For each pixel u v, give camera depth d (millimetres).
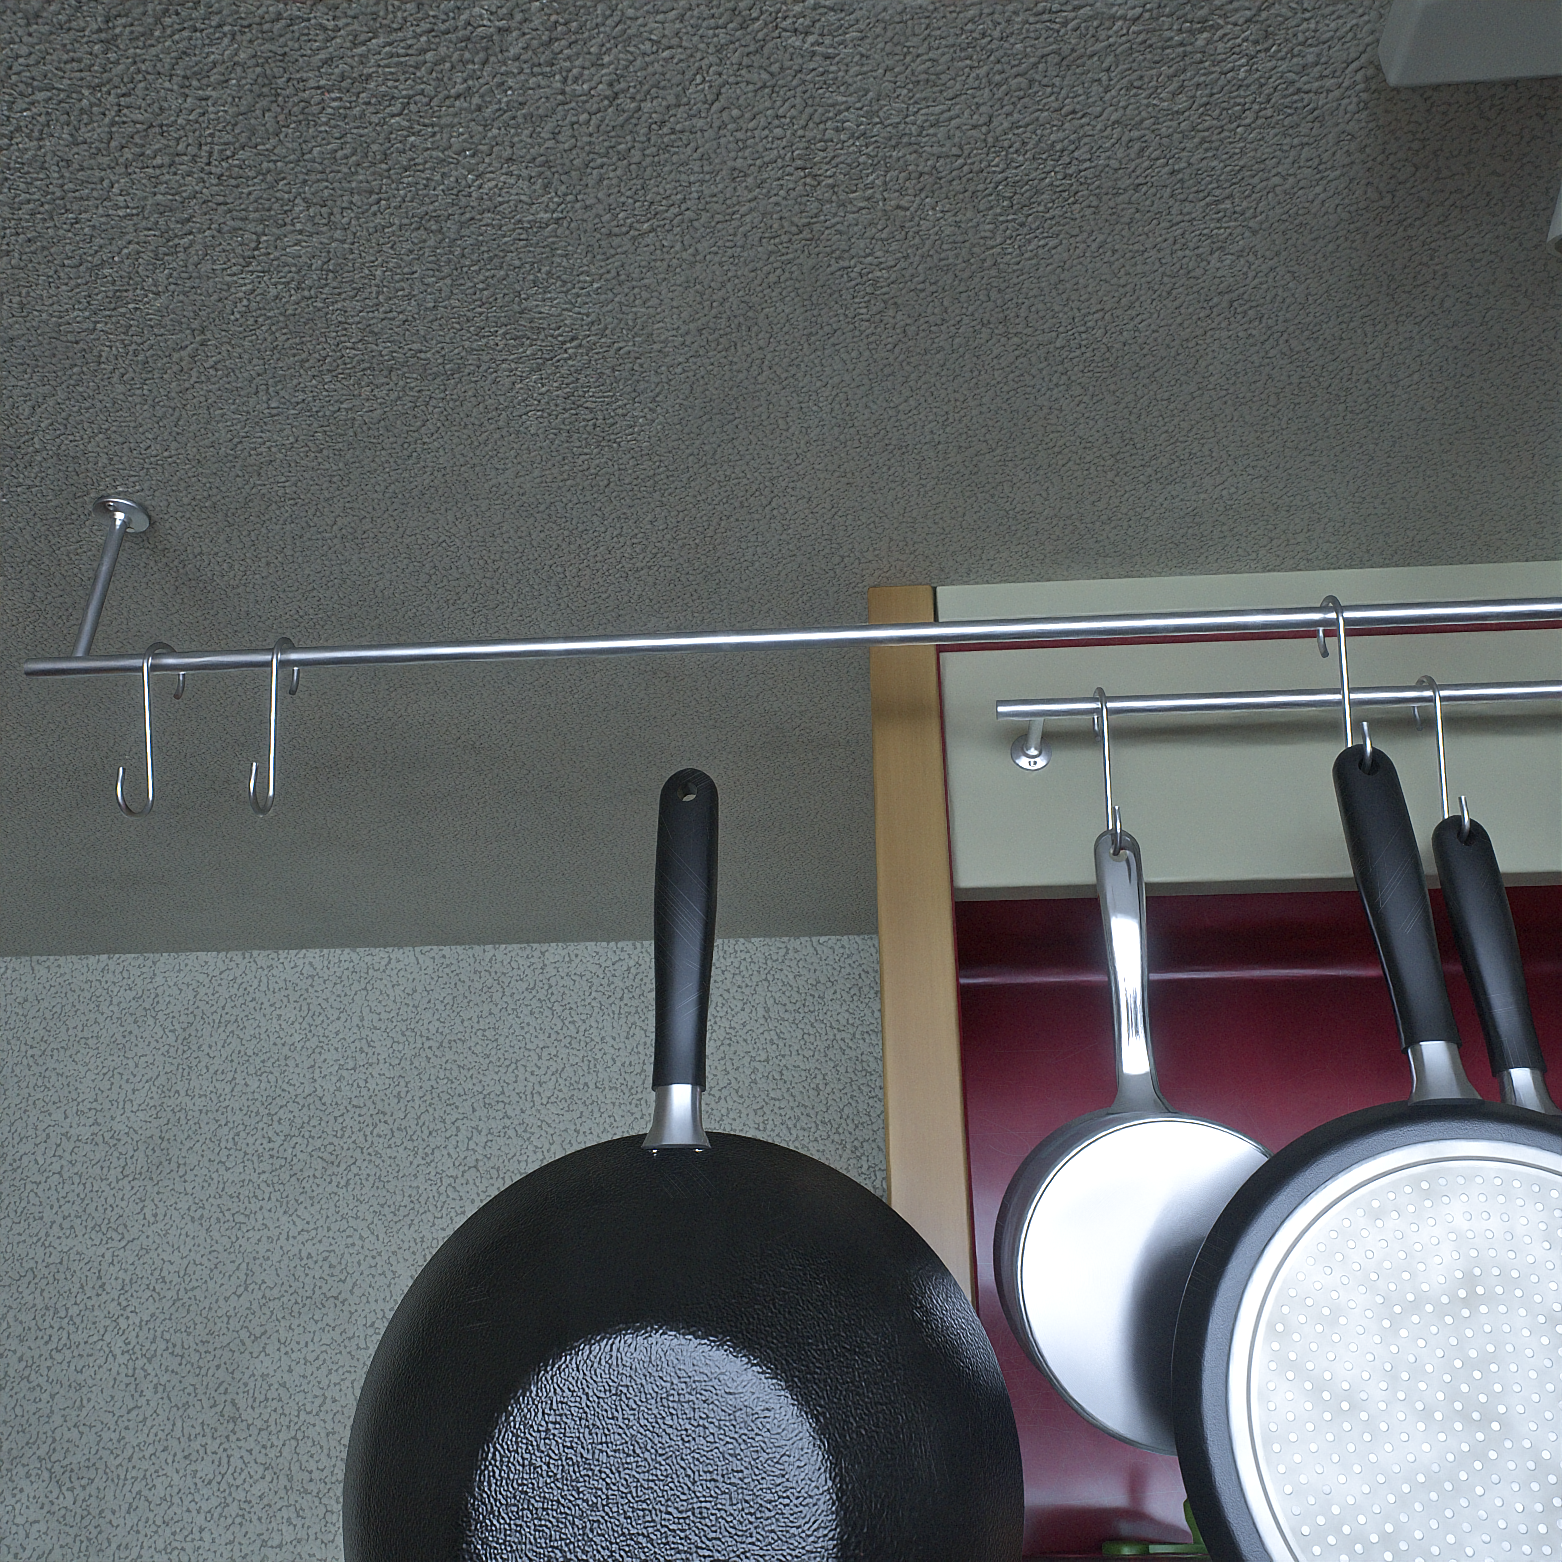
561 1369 527
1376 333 690
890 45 553
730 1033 1391
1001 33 549
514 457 773
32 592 888
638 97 574
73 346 698
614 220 629
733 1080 1367
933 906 772
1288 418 744
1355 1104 1313
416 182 611
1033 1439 1196
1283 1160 586
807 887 1319
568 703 1013
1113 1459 1184
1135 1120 652
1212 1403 548
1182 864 811
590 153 598
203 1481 1227
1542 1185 565
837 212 625
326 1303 1293
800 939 1434
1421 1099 584
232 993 1451
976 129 587
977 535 835
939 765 814
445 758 1088
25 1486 1235
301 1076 1401
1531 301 672
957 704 874
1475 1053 1328
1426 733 840
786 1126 1341
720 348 699
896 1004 746
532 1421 522
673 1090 621
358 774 1112
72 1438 1252
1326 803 823
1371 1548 523
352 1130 1370
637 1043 1393
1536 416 743
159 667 756
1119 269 654
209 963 1469
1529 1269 554
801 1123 1342
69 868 1279
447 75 565
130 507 807
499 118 582
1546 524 826
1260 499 805
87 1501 1226
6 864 1271
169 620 917
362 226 632
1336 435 756
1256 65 561
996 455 771
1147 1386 620
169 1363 1277
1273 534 834
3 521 824
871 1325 554
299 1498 1215
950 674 885
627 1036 1397
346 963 1458
